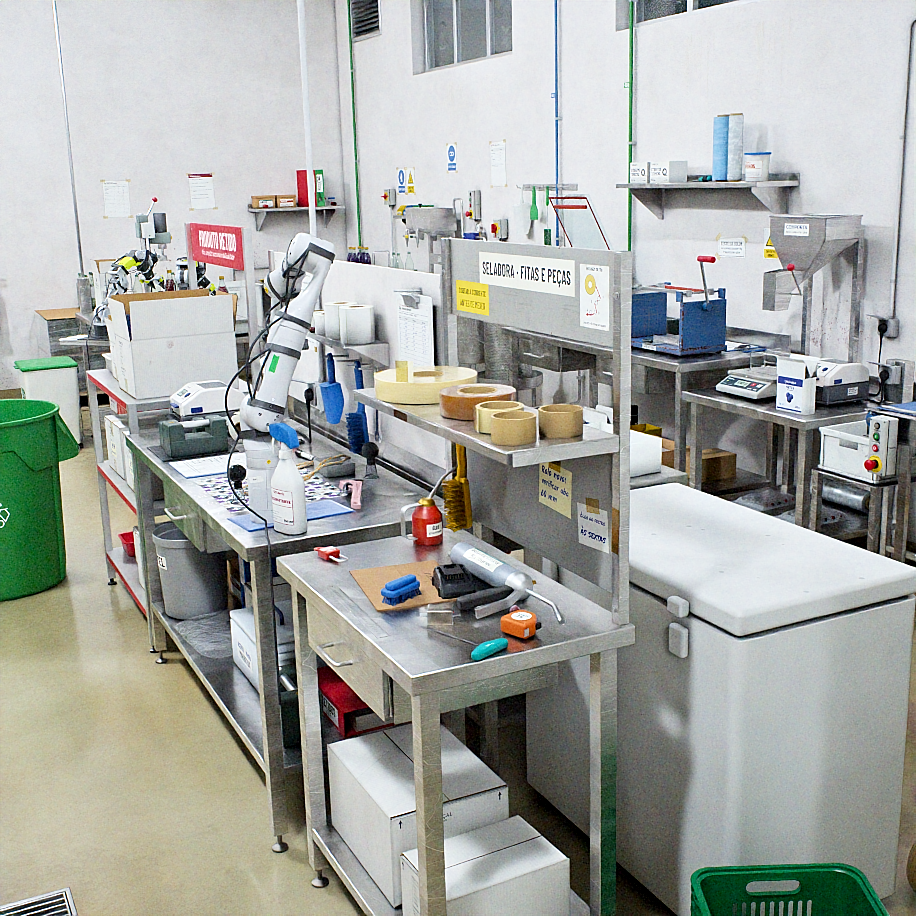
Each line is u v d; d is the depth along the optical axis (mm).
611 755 2328
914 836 3044
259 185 10275
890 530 4799
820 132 5288
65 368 7664
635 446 3336
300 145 10368
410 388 2513
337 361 3510
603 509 2272
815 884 2417
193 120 9909
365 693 2319
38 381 7613
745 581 2508
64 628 4649
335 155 10531
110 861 3034
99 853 3072
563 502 2407
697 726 2509
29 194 9446
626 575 2239
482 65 8015
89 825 3208
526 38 7454
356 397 2702
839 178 5221
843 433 4412
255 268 10354
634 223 6664
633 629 2255
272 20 10037
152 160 9824
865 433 4628
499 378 7290
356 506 3089
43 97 9348
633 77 6492
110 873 2981
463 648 2169
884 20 4881
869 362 4818
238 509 3132
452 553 2601
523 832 2516
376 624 2294
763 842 2498
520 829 2528
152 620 4245
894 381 4821
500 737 3644
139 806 3299
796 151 5439
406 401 2523
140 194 9836
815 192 5364
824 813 2568
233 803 3301
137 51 9596
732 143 5546
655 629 2605
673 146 6254
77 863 3029
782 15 5405
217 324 4305
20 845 3120
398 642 2205
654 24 6263
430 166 8954
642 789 2742
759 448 5948
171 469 3597
